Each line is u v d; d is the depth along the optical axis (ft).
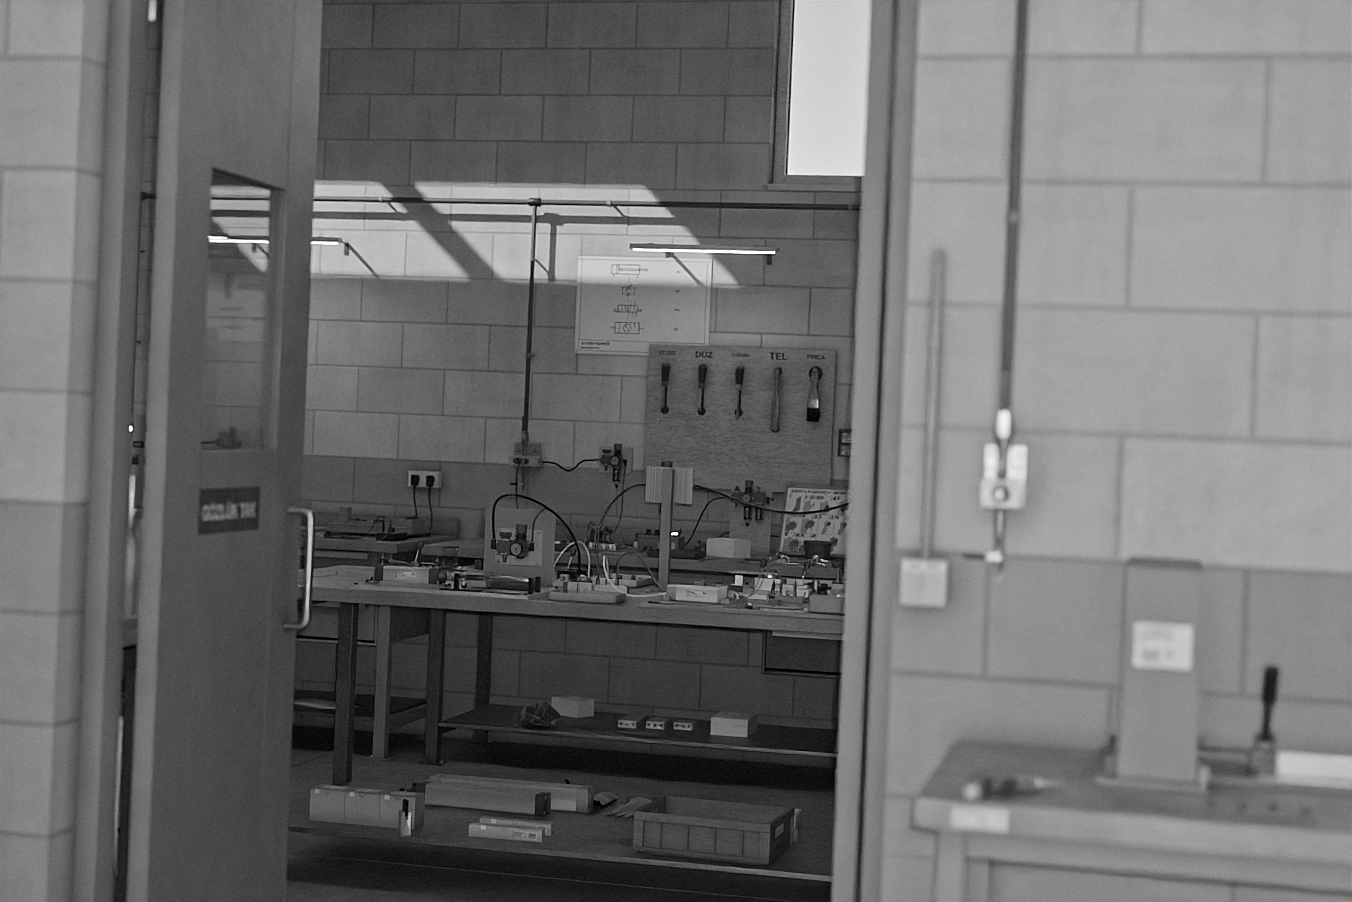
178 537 12.925
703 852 19.203
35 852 12.234
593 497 29.143
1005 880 10.910
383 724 27.403
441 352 29.685
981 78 10.967
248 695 14.121
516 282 29.429
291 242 14.531
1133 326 10.775
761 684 28.564
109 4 12.484
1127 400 10.780
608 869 21.237
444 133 29.696
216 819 13.682
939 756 10.996
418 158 29.786
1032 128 10.903
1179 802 9.274
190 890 13.325
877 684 11.371
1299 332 10.582
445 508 29.655
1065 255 10.859
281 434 14.501
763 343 28.589
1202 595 9.574
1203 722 10.680
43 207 12.249
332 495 30.061
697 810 20.175
